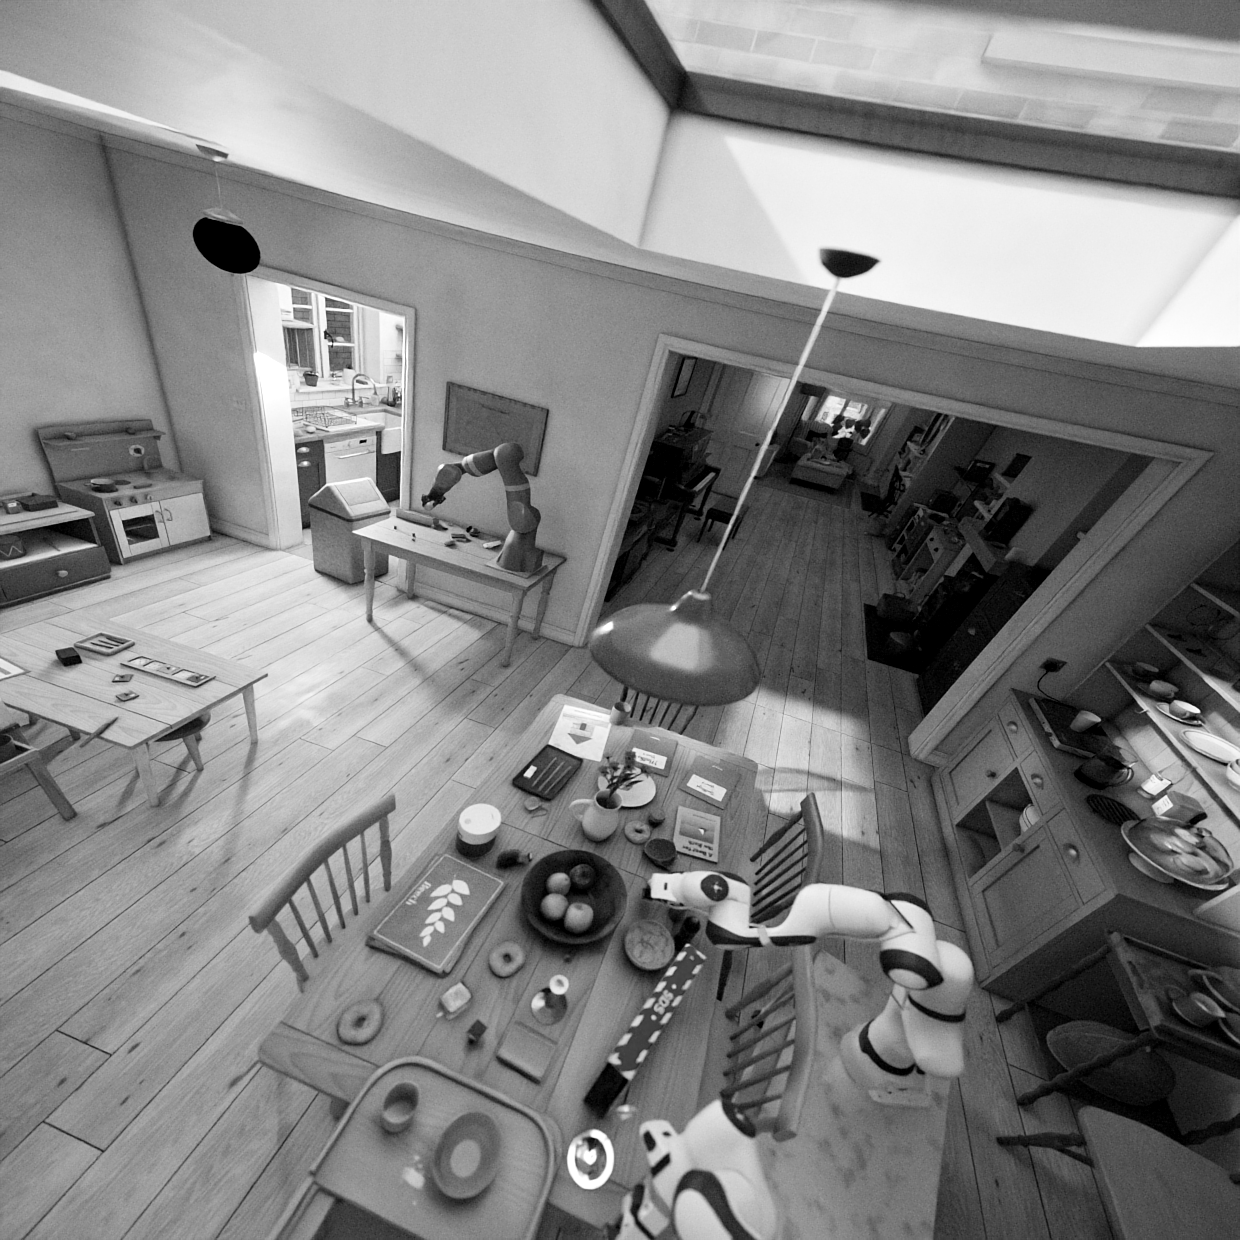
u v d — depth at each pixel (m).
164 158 3.229
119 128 2.492
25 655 2.457
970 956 2.636
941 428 8.820
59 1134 1.636
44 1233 1.494
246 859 2.342
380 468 5.403
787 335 2.795
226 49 0.598
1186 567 2.840
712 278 2.144
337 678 3.354
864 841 3.082
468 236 2.972
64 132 3.143
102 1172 1.593
